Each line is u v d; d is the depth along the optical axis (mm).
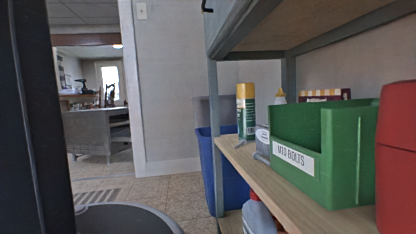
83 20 4257
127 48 1295
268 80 955
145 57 1331
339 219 206
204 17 609
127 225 455
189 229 800
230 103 1125
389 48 401
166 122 1394
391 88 158
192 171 1441
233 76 1426
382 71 419
